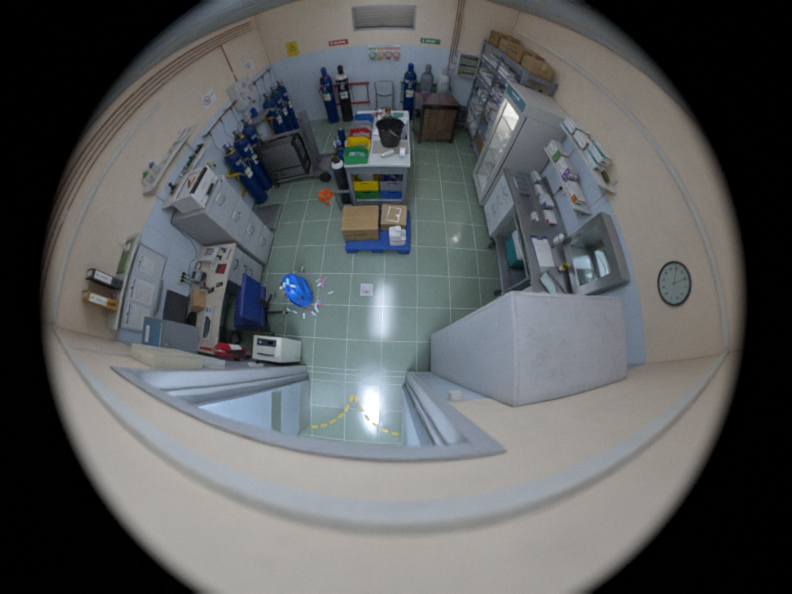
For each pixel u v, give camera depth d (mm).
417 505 172
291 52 1912
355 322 2521
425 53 2150
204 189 1364
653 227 760
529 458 276
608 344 687
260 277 2583
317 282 2635
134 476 74
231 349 1668
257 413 1244
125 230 882
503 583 56
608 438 239
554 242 1783
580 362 672
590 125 1081
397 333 2493
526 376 667
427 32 1733
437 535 136
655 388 365
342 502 171
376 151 2065
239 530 98
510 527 126
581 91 973
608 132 912
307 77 2516
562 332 704
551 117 1295
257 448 295
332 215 2881
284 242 2781
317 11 1223
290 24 1350
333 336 2478
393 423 2238
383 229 2635
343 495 210
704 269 363
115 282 734
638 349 926
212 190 1483
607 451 176
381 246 2620
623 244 1087
